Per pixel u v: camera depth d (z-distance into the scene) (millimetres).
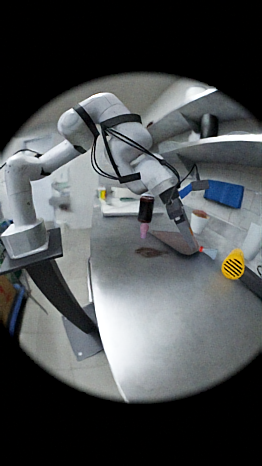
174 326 126
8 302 353
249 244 306
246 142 159
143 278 214
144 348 95
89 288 274
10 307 353
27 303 582
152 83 421
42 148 1106
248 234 317
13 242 149
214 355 73
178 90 399
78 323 465
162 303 165
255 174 283
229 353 68
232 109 168
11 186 114
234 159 316
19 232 158
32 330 397
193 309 153
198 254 322
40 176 208
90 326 566
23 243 173
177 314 145
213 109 235
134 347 95
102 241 323
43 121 704
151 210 493
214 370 52
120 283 195
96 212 602
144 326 125
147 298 172
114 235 368
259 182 277
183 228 234
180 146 418
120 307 149
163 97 599
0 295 290
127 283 197
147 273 229
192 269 254
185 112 344
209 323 125
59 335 492
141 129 155
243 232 393
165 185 219
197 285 205
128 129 149
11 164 89
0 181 779
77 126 118
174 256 299
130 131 152
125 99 739
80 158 1603
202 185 201
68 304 368
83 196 2039
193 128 446
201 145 326
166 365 72
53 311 659
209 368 57
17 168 107
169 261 276
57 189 1648
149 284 202
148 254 294
